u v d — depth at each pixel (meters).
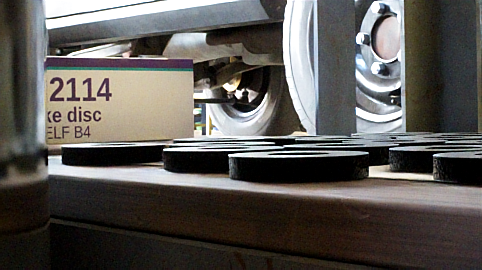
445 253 0.317
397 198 0.347
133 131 1.027
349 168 0.436
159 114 1.047
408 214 0.329
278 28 3.845
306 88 2.922
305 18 2.923
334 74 1.052
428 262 0.323
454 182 0.403
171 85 1.056
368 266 0.345
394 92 2.769
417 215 0.326
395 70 2.743
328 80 1.047
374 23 2.791
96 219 0.481
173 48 4.763
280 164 0.430
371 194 0.365
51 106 0.969
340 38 1.056
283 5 3.146
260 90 5.559
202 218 0.416
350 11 1.065
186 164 0.510
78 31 3.955
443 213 0.318
